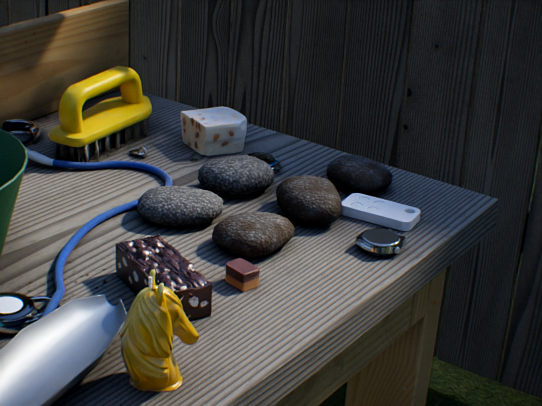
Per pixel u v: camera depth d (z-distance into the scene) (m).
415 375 1.156
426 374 1.178
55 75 1.263
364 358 1.016
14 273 0.906
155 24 2.403
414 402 1.173
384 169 1.105
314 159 1.182
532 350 2.074
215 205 1.009
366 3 2.057
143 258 0.879
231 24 2.282
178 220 0.992
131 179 1.106
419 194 1.107
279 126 2.285
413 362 1.152
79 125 1.118
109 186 1.086
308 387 0.931
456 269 2.125
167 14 2.372
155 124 1.260
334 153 1.202
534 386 2.096
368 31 2.074
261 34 2.233
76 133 1.121
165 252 0.887
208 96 2.376
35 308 0.831
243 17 2.247
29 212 1.020
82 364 0.772
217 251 0.965
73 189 1.075
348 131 2.179
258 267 0.941
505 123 1.958
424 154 2.086
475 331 2.143
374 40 2.073
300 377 0.831
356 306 0.885
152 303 0.729
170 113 1.297
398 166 2.147
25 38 1.204
